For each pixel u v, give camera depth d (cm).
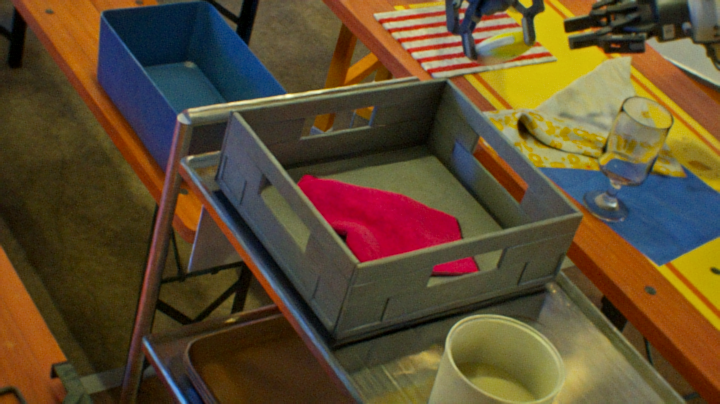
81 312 258.3
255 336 197.2
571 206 168.5
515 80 211.2
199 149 214.7
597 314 171.1
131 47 235.3
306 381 193.3
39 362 199.0
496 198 180.1
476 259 173.5
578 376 162.4
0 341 200.2
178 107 233.4
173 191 179.0
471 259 172.7
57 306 258.0
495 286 167.5
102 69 230.6
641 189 195.5
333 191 171.7
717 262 186.3
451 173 187.1
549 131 201.2
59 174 288.5
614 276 178.0
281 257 162.7
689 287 180.2
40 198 281.0
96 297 262.5
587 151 198.3
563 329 168.6
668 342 170.9
